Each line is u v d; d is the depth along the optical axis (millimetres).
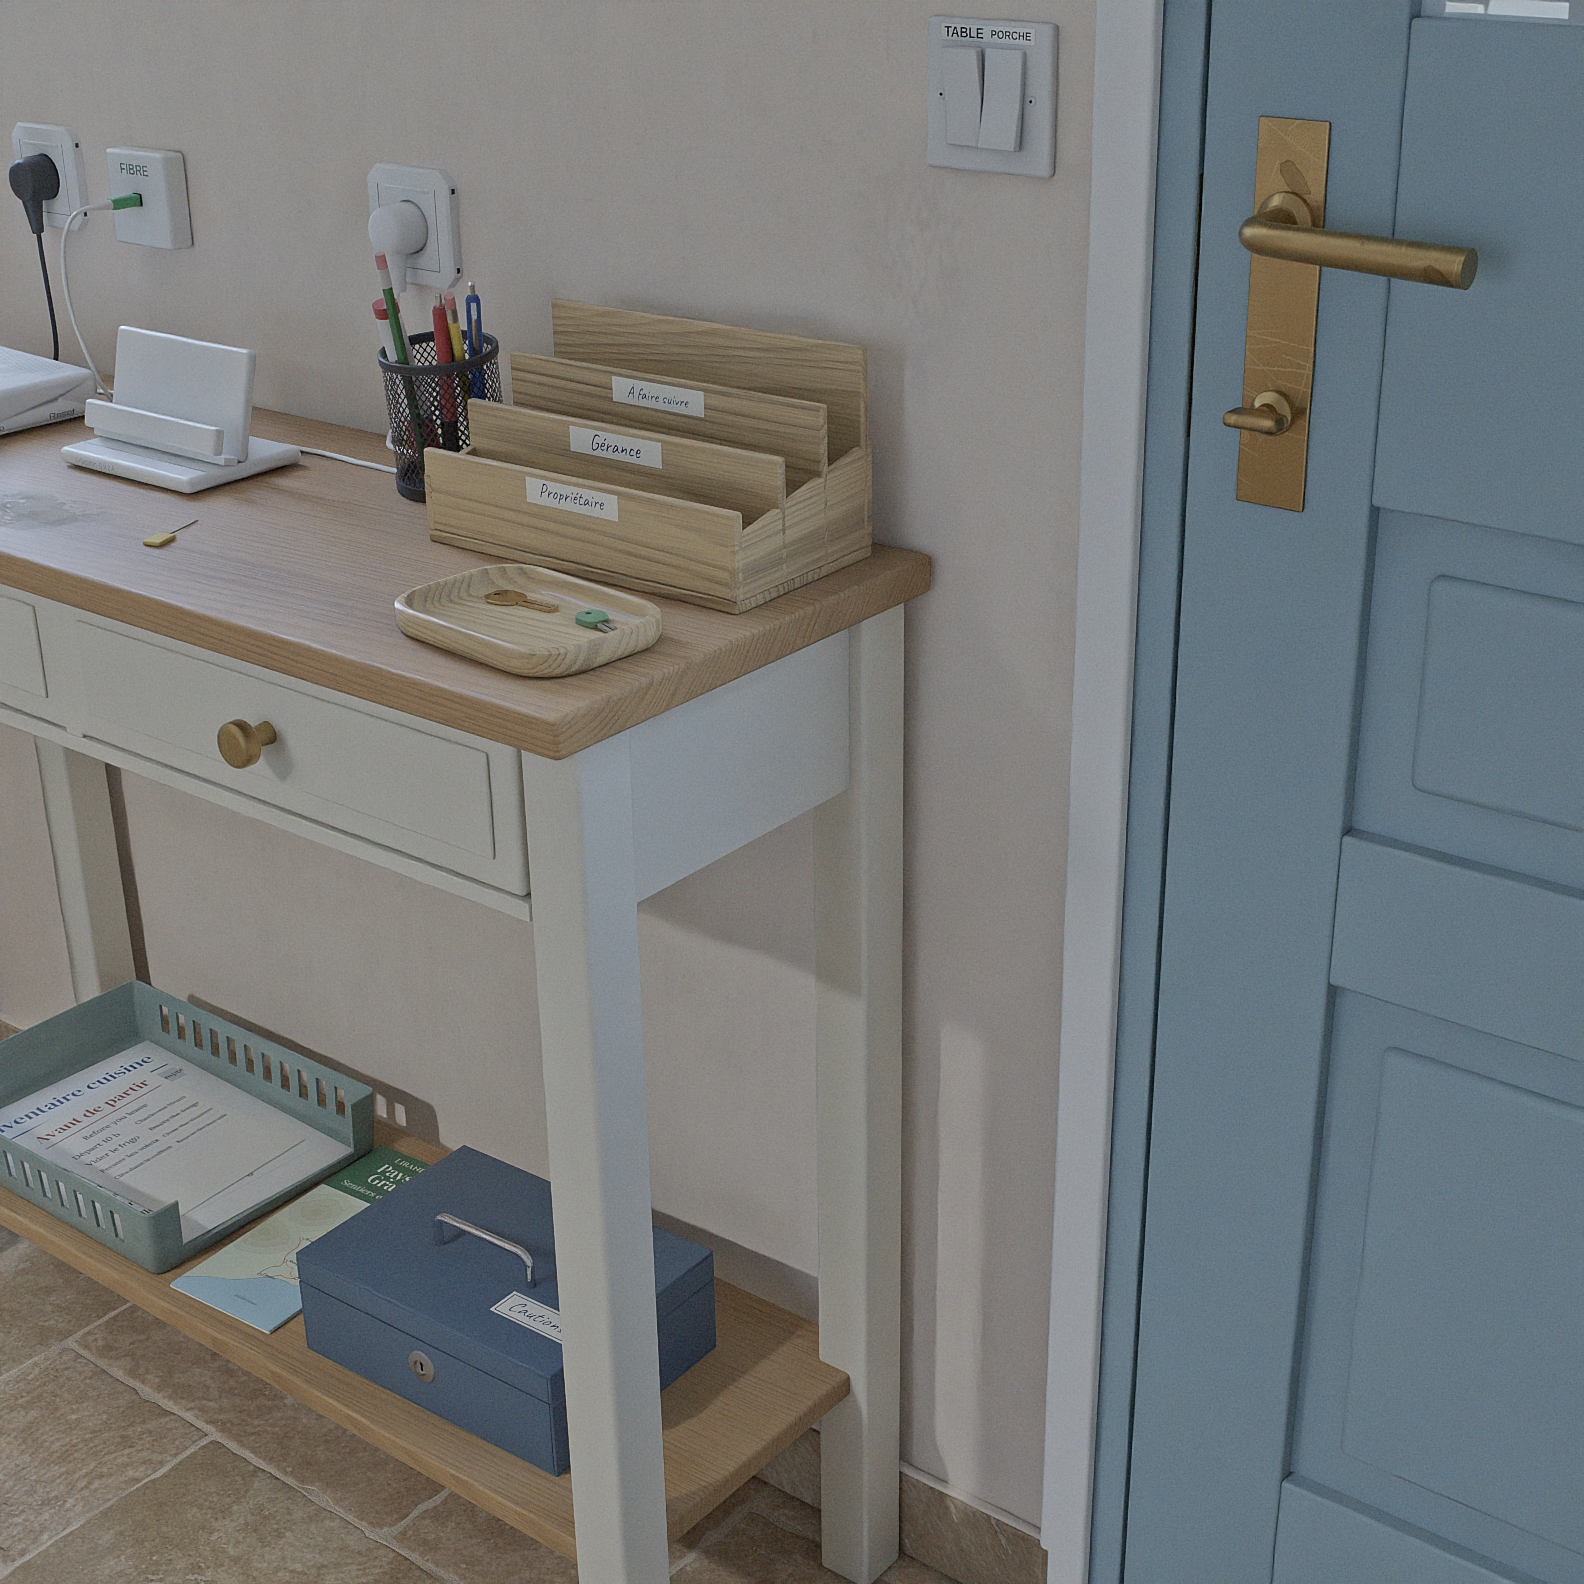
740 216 1482
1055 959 1523
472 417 1503
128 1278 1812
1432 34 1167
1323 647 1323
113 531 1535
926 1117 1645
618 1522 1478
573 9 1512
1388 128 1198
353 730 1372
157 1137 1989
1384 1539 1511
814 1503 1849
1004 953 1549
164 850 2149
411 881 1928
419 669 1289
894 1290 1687
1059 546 1414
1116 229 1303
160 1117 2019
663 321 1488
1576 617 1229
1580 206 1149
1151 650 1397
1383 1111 1409
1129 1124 1530
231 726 1398
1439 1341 1439
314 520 1550
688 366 1488
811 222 1449
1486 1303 1408
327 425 1776
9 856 2333
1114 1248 1575
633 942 1341
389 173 1654
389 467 1652
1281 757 1365
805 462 1402
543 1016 1353
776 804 1442
